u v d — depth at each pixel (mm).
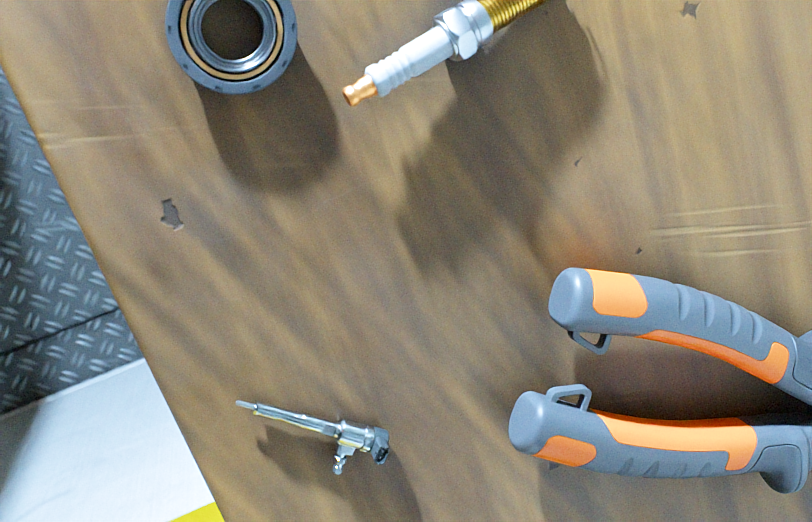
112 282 226
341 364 250
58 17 205
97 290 1080
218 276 233
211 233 229
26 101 209
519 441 252
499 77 240
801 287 289
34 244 1044
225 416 245
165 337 234
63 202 1040
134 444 866
